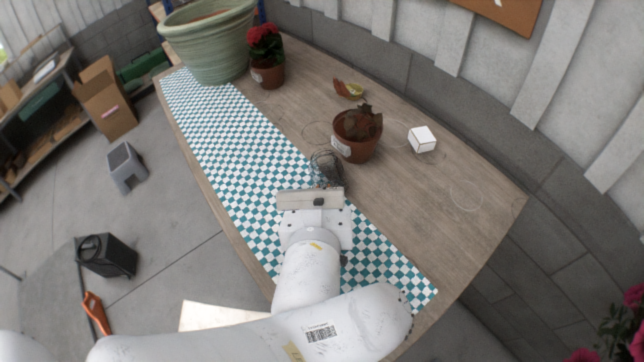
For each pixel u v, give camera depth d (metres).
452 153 0.690
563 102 0.428
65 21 1.569
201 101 0.866
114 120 1.927
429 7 0.587
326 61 0.981
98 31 1.963
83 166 1.871
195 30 0.654
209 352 0.129
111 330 1.078
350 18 0.848
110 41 2.158
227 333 0.159
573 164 0.458
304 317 0.208
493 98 0.589
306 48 1.057
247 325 0.183
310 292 0.258
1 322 0.831
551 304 0.669
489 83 0.582
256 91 0.878
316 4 0.935
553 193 0.539
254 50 0.752
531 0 0.342
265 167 0.676
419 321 0.448
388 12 0.683
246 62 0.922
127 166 1.580
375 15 0.728
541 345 0.775
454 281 0.489
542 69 0.421
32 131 1.899
